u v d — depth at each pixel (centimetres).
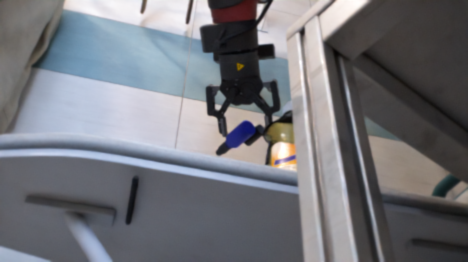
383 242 28.2
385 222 29.6
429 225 65.6
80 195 62.6
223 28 82.8
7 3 87.4
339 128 32.5
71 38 122.6
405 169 121.8
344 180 29.2
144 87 117.5
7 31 87.5
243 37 82.8
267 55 91.9
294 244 70.8
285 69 136.8
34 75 110.9
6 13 87.3
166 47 129.8
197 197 62.1
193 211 64.7
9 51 90.8
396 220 64.9
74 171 58.6
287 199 61.8
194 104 118.0
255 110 122.2
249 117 119.9
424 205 64.3
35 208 63.1
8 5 88.3
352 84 38.1
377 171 118.7
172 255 74.6
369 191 30.4
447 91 47.8
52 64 114.7
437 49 43.9
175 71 124.3
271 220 65.9
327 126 32.8
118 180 59.8
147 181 59.8
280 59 139.4
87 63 118.0
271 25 150.1
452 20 41.5
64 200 63.6
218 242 71.0
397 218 64.5
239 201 62.5
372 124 130.3
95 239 61.8
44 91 108.5
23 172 59.1
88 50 121.2
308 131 34.5
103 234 70.3
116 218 66.7
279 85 131.3
